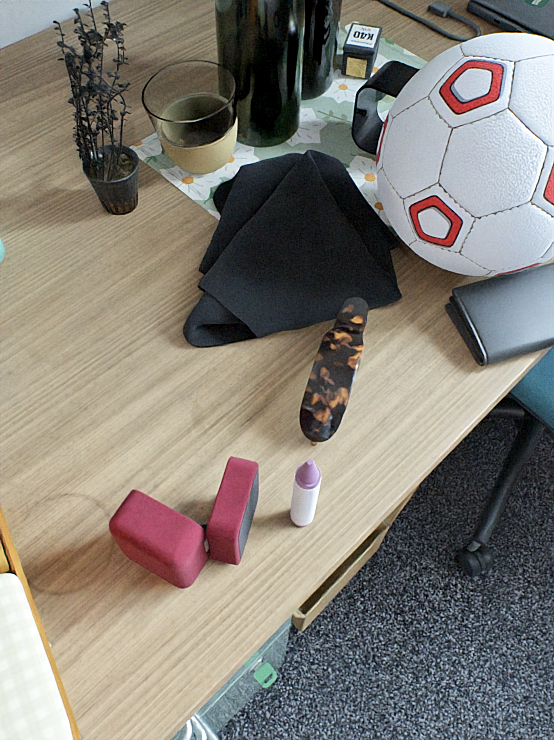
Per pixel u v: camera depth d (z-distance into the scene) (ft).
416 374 1.703
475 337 1.693
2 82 2.368
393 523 3.981
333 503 1.504
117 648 1.325
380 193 1.725
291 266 1.857
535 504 4.062
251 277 1.806
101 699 1.274
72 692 1.280
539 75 1.417
